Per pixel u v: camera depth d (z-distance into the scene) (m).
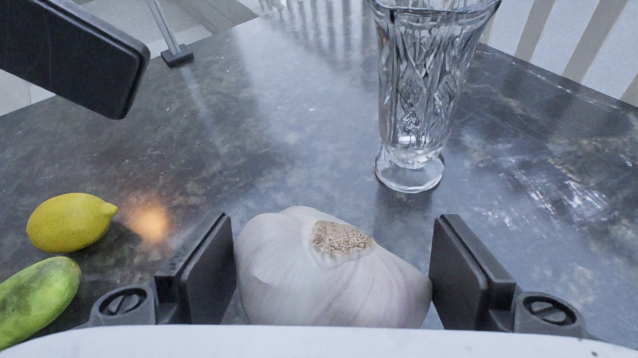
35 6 0.093
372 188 0.476
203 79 0.712
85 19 0.098
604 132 0.497
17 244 0.479
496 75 0.613
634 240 0.387
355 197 0.469
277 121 0.595
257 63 0.731
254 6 1.927
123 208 0.501
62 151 0.604
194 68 0.745
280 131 0.577
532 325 0.067
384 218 0.441
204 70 0.735
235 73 0.714
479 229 0.417
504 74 0.612
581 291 0.358
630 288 0.355
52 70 0.107
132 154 0.579
